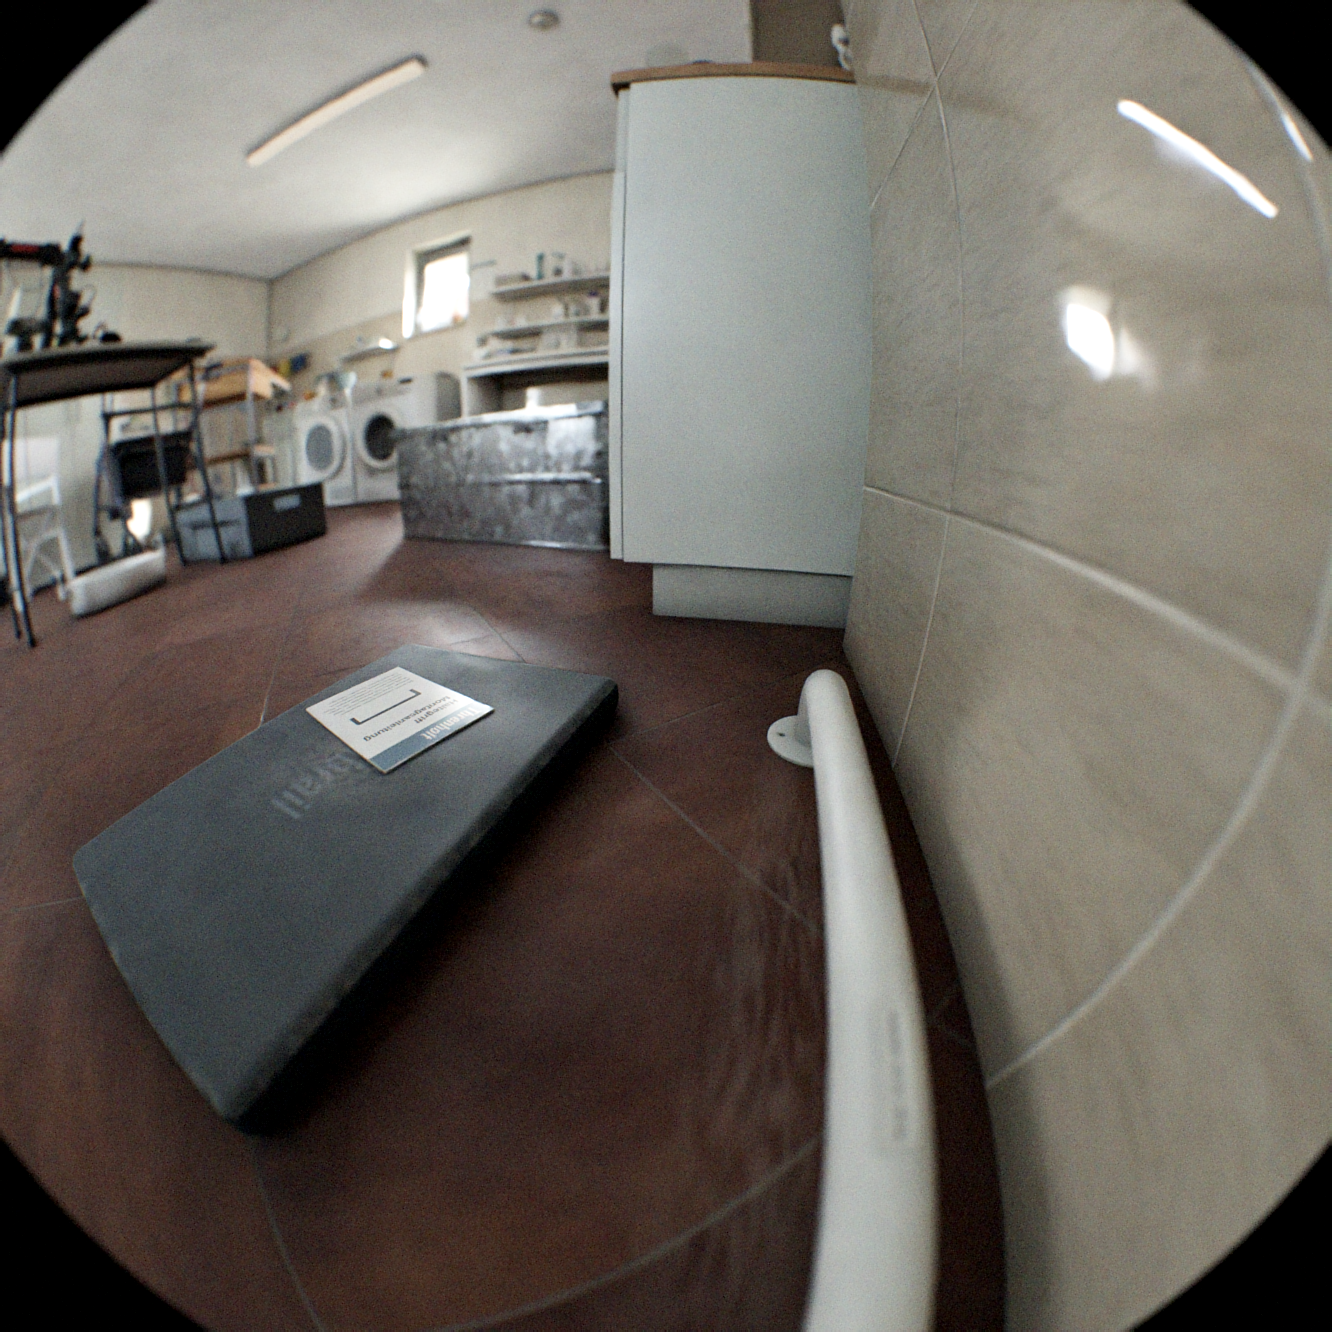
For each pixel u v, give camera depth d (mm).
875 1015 114
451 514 1269
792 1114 133
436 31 734
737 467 584
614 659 548
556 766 329
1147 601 106
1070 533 149
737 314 506
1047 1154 69
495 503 1191
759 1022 177
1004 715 198
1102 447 123
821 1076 148
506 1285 58
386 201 2178
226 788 245
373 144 1472
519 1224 85
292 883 189
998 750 199
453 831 243
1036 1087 96
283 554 1275
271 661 520
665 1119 134
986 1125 108
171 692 420
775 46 453
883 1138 76
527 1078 147
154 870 163
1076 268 110
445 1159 105
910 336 321
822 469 567
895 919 150
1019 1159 80
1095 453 128
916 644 330
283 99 775
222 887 172
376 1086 128
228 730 365
